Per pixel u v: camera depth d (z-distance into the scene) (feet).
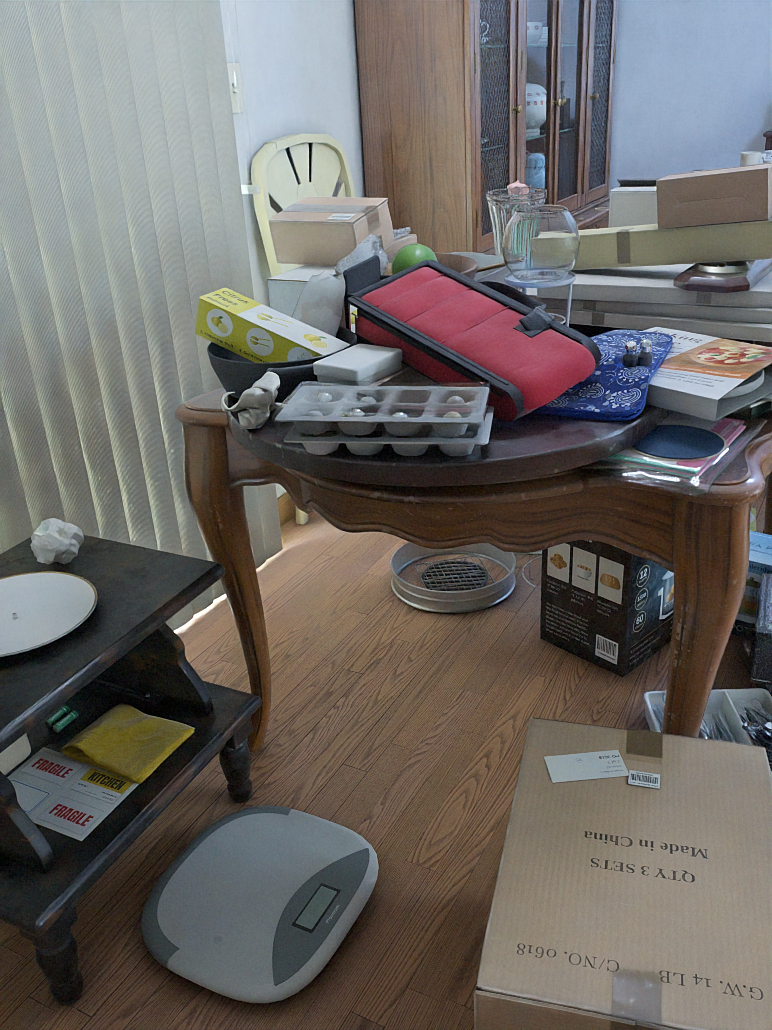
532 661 6.962
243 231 7.459
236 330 4.602
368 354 4.260
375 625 7.523
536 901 3.445
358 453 3.813
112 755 5.059
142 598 4.839
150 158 6.443
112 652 4.438
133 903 5.089
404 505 4.156
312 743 6.233
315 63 8.544
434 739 6.208
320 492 4.450
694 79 16.016
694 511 3.913
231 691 5.589
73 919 4.391
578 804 3.882
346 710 6.538
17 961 4.787
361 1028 4.357
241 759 5.585
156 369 6.852
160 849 5.439
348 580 8.213
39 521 6.100
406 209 9.494
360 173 9.553
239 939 4.666
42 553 5.100
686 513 3.937
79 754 5.038
